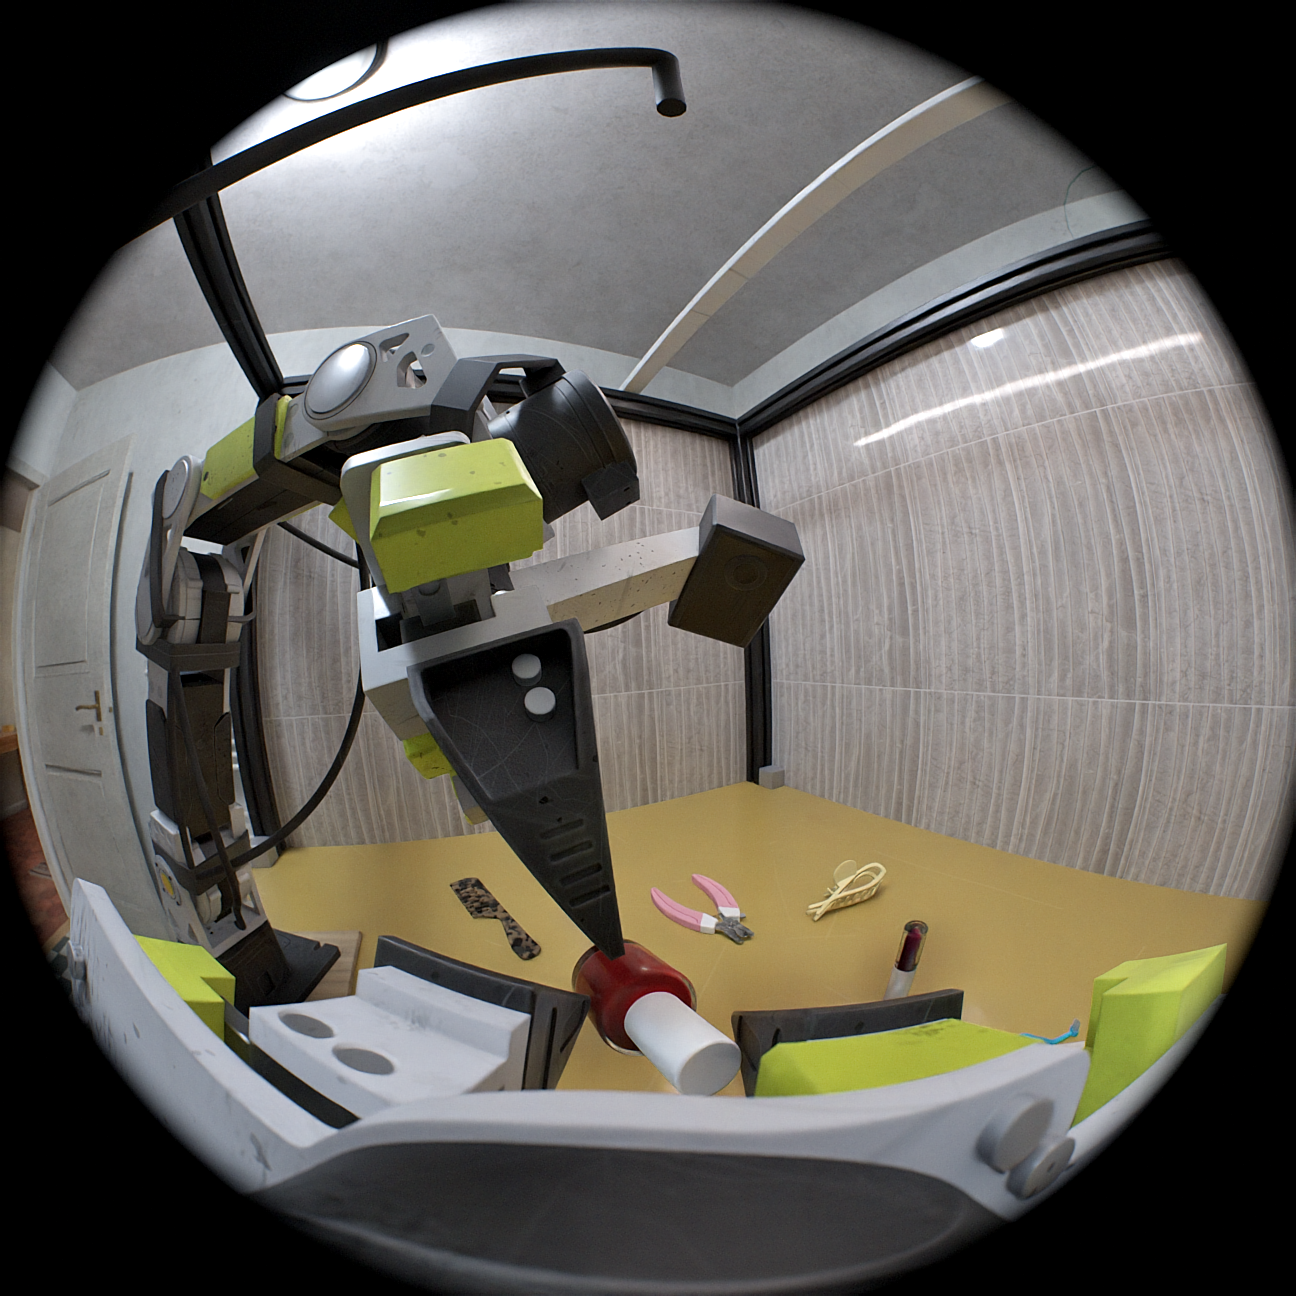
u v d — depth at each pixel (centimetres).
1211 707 15.1
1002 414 35.7
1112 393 20.8
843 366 53.6
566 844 6.8
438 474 6.3
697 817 68.4
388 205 63.2
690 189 78.1
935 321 37.1
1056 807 33.4
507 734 7.3
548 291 126.5
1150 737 22.6
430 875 47.6
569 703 7.9
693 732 80.0
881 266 100.4
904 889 38.4
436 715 7.2
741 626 21.4
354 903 37.8
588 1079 19.3
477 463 6.6
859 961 28.8
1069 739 32.7
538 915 40.8
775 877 46.6
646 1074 19.8
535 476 14.9
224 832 19.5
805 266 110.1
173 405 77.6
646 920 40.0
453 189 65.9
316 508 50.4
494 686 7.8
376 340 12.8
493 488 6.2
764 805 71.2
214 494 13.7
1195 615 17.1
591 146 58.9
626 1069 20.3
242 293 21.3
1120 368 18.3
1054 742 34.6
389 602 8.0
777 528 18.8
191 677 18.4
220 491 13.8
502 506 6.3
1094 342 20.0
